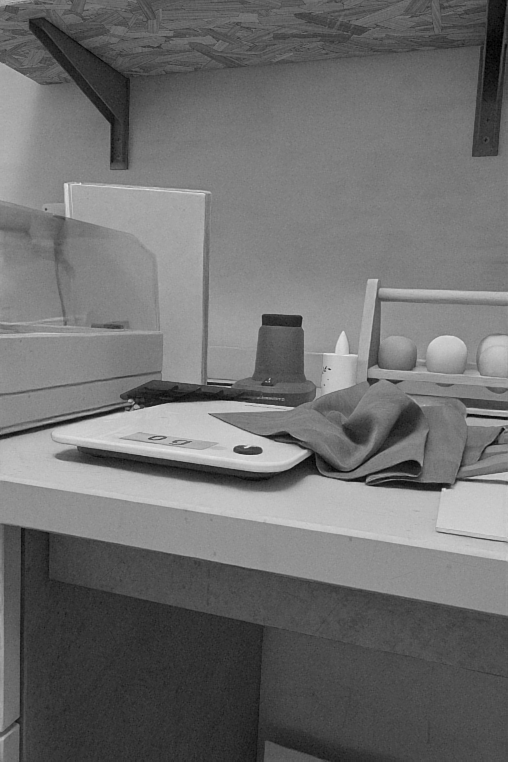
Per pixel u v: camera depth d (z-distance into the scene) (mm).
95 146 1003
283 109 897
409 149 845
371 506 338
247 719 929
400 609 353
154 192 667
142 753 601
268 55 864
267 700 985
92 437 397
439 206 839
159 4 734
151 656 603
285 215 909
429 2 701
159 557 402
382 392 430
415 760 914
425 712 903
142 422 458
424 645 350
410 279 859
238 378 935
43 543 429
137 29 803
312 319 909
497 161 811
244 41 823
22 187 1055
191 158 950
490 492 367
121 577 413
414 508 338
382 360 709
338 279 892
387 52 837
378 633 359
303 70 883
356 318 888
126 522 338
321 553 303
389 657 914
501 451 415
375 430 417
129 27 798
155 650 611
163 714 641
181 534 328
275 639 972
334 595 365
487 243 823
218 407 548
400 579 291
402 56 838
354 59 859
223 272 949
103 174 1002
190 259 687
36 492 356
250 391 604
